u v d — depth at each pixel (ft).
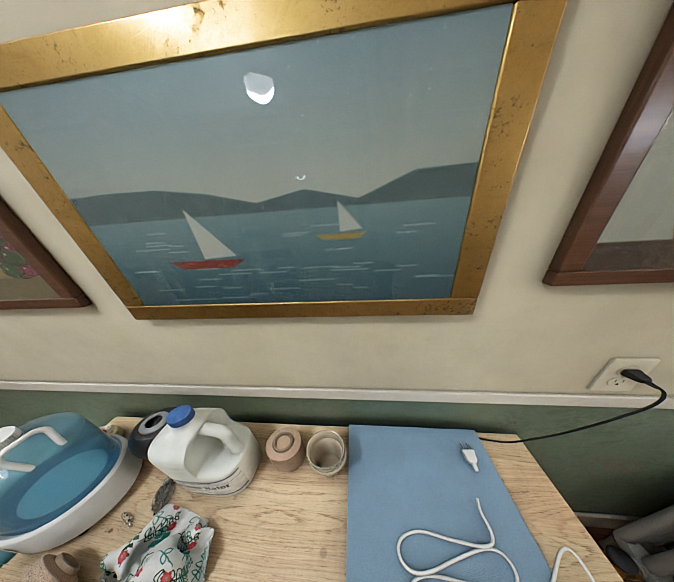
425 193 0.826
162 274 1.139
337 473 1.488
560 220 0.886
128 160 0.851
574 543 1.132
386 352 1.388
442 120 0.705
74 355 1.702
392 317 1.230
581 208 0.830
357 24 0.603
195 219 0.959
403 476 1.425
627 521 2.493
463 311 1.094
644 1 0.580
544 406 1.550
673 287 0.997
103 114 0.775
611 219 0.821
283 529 1.262
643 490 2.130
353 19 0.598
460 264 0.959
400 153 0.764
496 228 0.864
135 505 1.422
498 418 1.678
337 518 1.290
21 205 1.051
